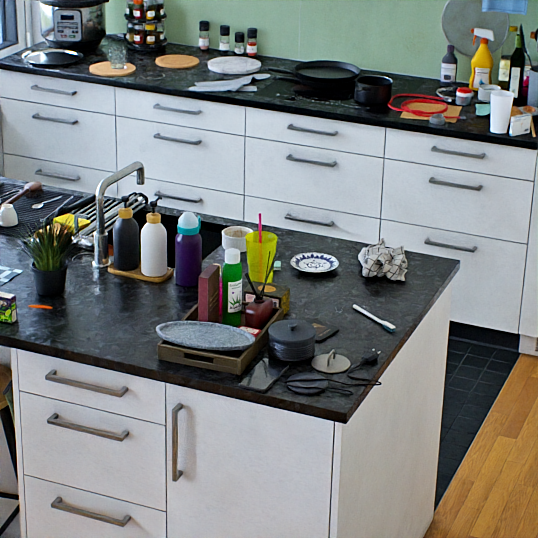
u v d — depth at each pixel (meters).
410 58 5.834
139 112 5.714
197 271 3.807
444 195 5.312
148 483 3.527
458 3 5.650
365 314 3.675
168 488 3.507
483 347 5.523
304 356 3.417
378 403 3.506
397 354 3.600
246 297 3.655
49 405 3.562
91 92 5.770
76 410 3.532
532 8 5.555
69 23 5.971
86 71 5.785
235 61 5.934
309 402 3.237
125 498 3.576
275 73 5.836
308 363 3.418
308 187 5.532
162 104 5.657
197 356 3.420
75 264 3.941
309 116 5.415
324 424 3.248
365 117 5.302
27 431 3.625
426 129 5.220
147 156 5.777
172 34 6.238
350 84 5.661
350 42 5.914
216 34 6.151
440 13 5.712
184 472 3.468
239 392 3.292
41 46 6.134
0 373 3.880
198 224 3.777
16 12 6.619
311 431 3.270
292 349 3.398
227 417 3.352
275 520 3.410
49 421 3.531
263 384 3.294
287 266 3.967
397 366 3.622
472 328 5.530
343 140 5.395
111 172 5.879
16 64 5.853
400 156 5.325
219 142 5.617
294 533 3.401
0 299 3.564
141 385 3.420
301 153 5.488
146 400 3.431
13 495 4.060
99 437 3.535
